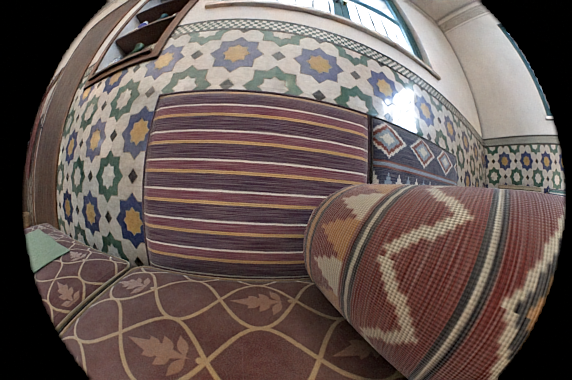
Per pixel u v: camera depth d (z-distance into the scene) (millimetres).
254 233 293
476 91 659
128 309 101
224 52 346
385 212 115
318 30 397
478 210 54
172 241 260
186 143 254
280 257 306
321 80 416
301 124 296
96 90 214
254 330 144
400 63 486
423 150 374
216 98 260
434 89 542
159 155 243
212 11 302
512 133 394
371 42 449
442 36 648
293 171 300
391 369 80
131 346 57
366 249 109
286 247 307
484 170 759
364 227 122
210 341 113
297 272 316
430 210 84
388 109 473
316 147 306
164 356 71
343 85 431
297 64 397
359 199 157
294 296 222
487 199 53
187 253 268
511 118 356
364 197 155
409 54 479
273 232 300
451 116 584
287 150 295
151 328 96
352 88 439
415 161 367
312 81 411
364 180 341
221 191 275
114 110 272
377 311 82
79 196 248
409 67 500
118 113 280
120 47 243
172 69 314
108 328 55
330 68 419
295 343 130
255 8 339
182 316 135
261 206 292
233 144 274
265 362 101
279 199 298
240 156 278
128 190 320
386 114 472
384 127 341
